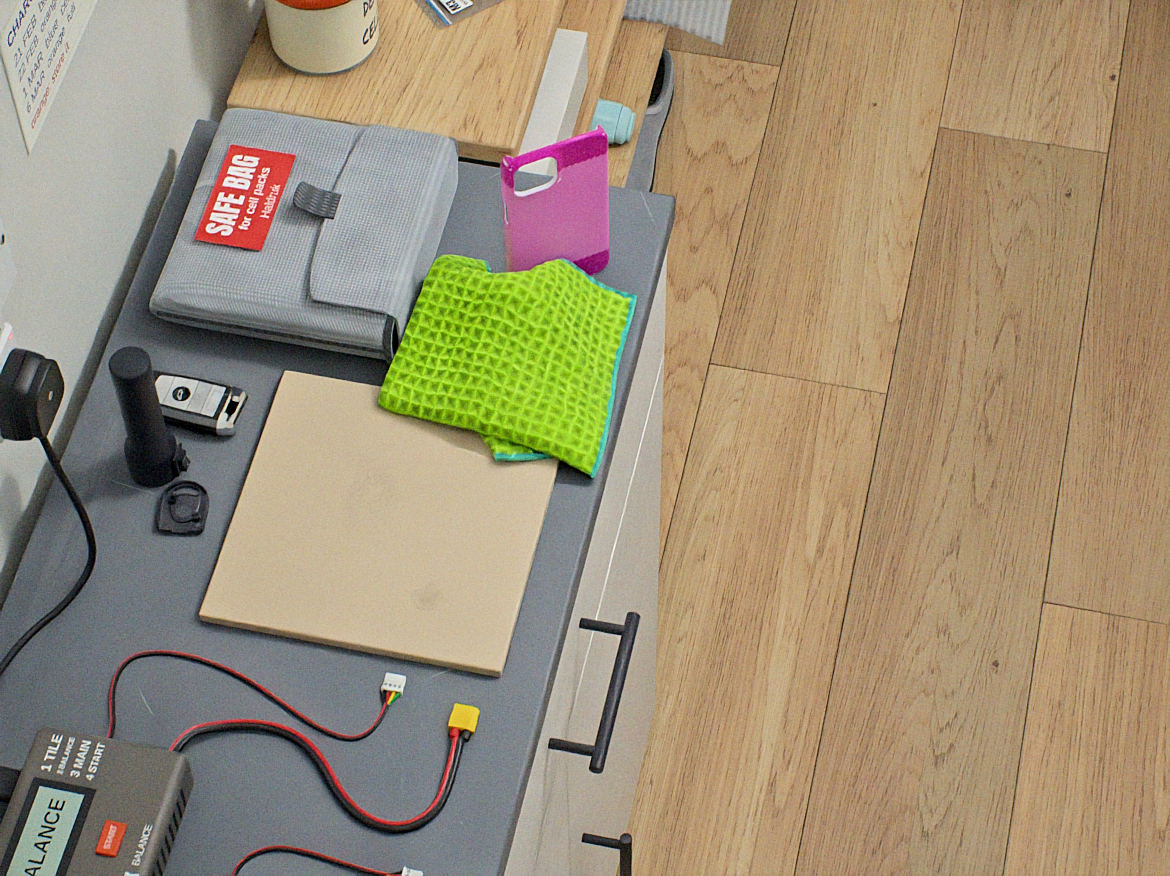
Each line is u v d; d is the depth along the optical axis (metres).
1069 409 2.860
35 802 1.621
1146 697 2.661
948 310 2.937
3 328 1.598
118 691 1.715
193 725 1.700
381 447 1.808
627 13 2.904
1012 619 2.714
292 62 2.071
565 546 1.771
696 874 2.561
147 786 1.627
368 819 1.656
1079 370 2.888
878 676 2.680
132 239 1.956
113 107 1.863
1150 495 2.796
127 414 1.744
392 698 1.705
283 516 1.778
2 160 1.671
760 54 3.156
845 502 2.798
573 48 2.411
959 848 2.571
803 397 2.875
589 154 1.792
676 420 2.861
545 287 1.825
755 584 2.743
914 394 2.874
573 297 1.848
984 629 2.708
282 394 1.834
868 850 2.572
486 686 1.712
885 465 2.823
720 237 3.001
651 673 2.469
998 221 3.007
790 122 3.096
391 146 1.898
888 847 2.573
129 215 1.939
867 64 3.144
